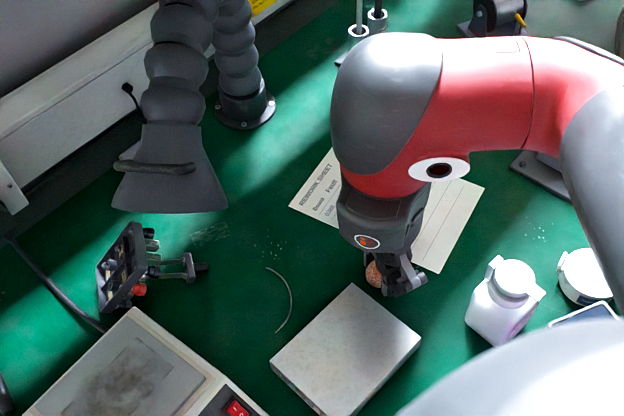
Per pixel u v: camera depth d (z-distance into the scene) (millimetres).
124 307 711
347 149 478
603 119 356
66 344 701
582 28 1003
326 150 863
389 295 710
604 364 90
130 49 783
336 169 841
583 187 344
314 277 743
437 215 791
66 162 867
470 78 435
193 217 801
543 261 747
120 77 792
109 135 895
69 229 796
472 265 746
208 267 748
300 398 656
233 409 606
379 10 930
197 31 576
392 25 1022
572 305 711
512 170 829
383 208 517
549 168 822
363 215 516
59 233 793
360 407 638
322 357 657
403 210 516
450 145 459
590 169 342
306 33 1016
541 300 716
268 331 703
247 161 855
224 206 582
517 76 434
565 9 1033
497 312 632
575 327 104
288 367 652
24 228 801
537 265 744
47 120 740
